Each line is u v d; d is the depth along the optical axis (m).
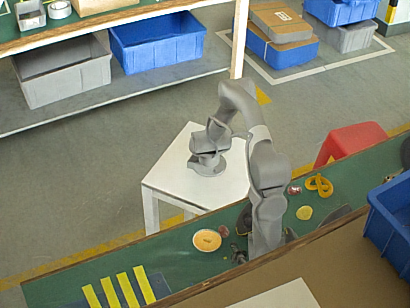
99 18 2.069
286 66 3.102
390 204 0.525
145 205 1.499
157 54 2.688
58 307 0.999
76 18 2.059
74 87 2.528
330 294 0.471
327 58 3.243
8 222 2.157
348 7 3.119
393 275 0.486
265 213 0.959
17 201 2.252
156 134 2.622
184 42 2.712
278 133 2.653
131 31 2.877
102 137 2.596
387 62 3.258
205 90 2.920
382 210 0.473
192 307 0.460
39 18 1.975
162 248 1.199
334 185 1.366
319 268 0.494
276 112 2.786
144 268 1.155
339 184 1.369
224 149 1.441
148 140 2.587
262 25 3.047
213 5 3.766
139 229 2.161
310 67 3.148
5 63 3.132
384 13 3.431
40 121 2.399
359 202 1.320
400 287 0.474
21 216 2.187
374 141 1.946
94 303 1.012
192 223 1.259
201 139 1.369
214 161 1.433
